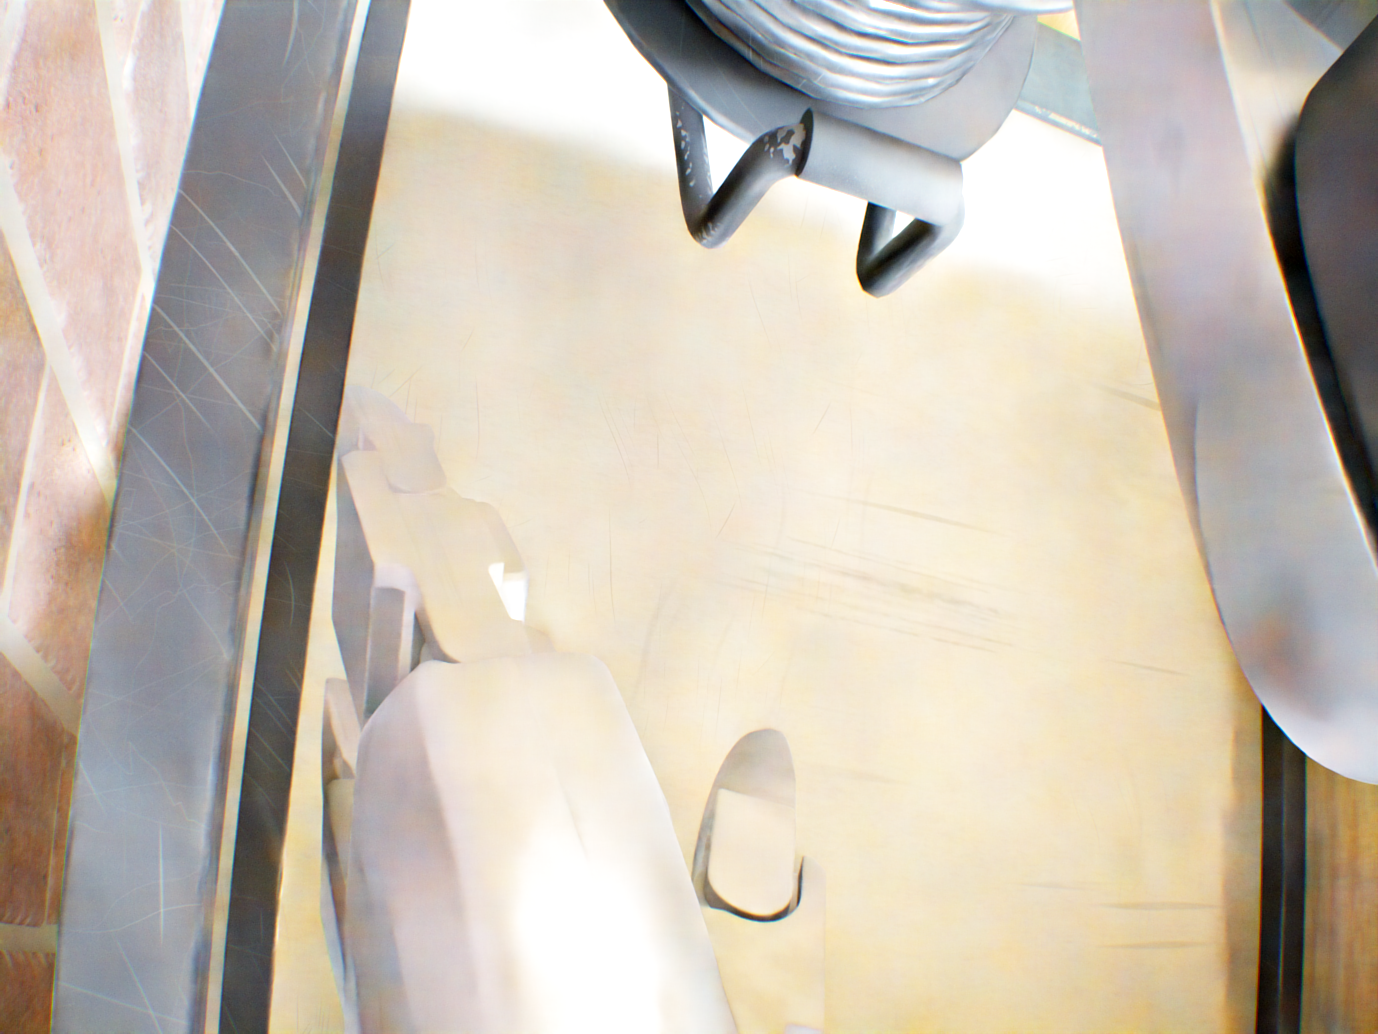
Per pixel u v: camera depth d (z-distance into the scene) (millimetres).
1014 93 731
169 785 219
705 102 660
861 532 924
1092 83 192
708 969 143
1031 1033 873
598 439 880
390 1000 149
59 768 411
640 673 850
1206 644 1003
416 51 908
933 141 701
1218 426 151
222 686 226
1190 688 987
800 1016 169
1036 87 1069
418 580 184
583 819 148
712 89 663
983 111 719
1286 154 153
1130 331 1054
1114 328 1048
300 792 764
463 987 133
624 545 867
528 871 140
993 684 929
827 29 630
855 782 878
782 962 178
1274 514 143
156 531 229
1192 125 157
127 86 382
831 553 913
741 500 901
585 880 141
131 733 219
